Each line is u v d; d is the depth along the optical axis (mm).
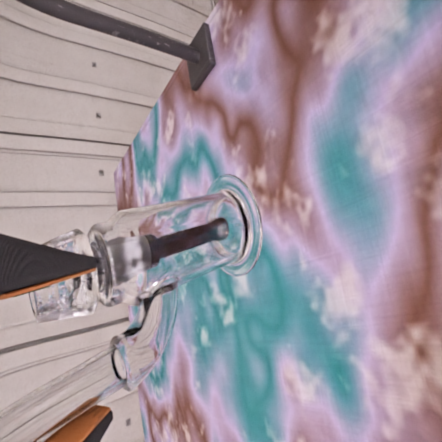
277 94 334
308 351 311
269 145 346
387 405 244
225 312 427
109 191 866
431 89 211
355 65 258
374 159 249
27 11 820
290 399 333
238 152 392
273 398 354
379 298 249
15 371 636
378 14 240
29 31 810
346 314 274
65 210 777
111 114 922
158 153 592
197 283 488
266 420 365
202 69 434
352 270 268
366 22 248
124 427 752
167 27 1156
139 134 669
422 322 221
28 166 739
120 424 748
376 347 251
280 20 326
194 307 498
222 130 418
